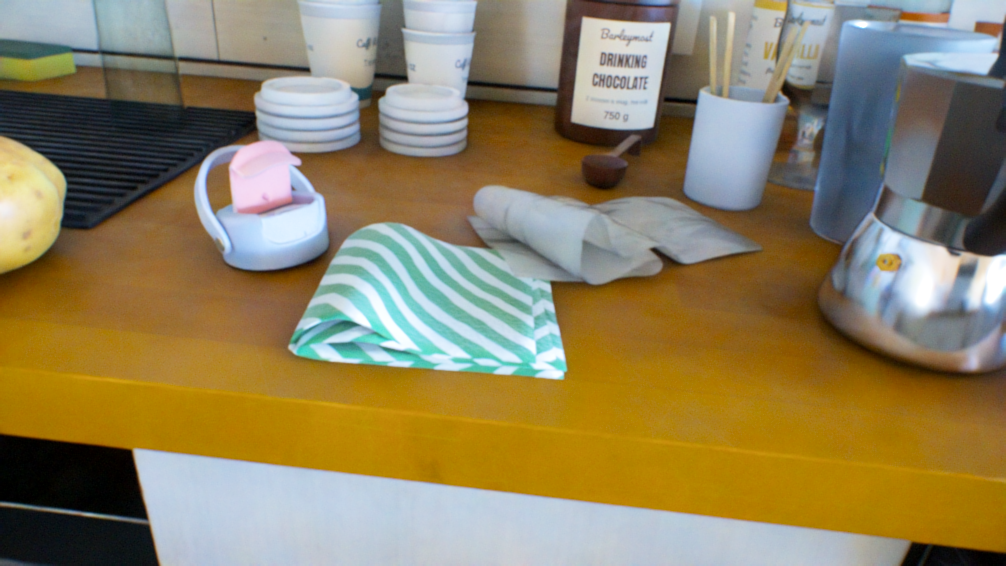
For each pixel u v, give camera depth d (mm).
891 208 342
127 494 496
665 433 287
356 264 362
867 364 346
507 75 834
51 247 405
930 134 312
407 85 649
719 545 339
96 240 418
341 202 501
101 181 486
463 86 743
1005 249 285
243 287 376
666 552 344
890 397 321
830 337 368
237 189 389
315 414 293
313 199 408
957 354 331
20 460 520
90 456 528
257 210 405
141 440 310
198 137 598
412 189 535
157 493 361
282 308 359
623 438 283
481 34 815
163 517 369
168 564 386
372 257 370
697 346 351
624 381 319
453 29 698
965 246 295
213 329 336
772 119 505
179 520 369
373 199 510
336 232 452
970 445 293
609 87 654
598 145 686
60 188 392
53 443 538
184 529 372
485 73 836
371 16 717
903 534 292
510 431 287
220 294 368
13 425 314
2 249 351
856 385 328
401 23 819
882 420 304
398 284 359
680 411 301
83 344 318
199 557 381
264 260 387
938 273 326
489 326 346
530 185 562
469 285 383
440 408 292
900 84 332
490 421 287
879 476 279
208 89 797
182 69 870
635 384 317
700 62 806
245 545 373
